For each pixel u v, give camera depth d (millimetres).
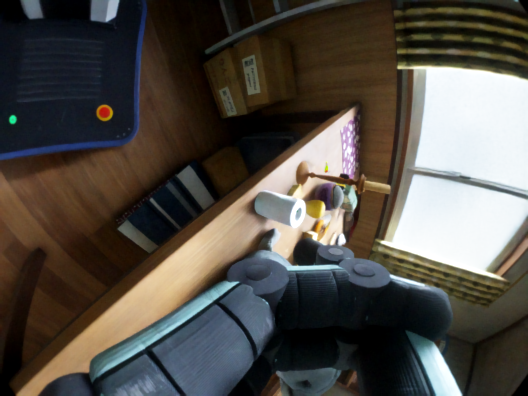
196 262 221
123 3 291
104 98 366
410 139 688
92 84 328
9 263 286
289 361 53
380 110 662
